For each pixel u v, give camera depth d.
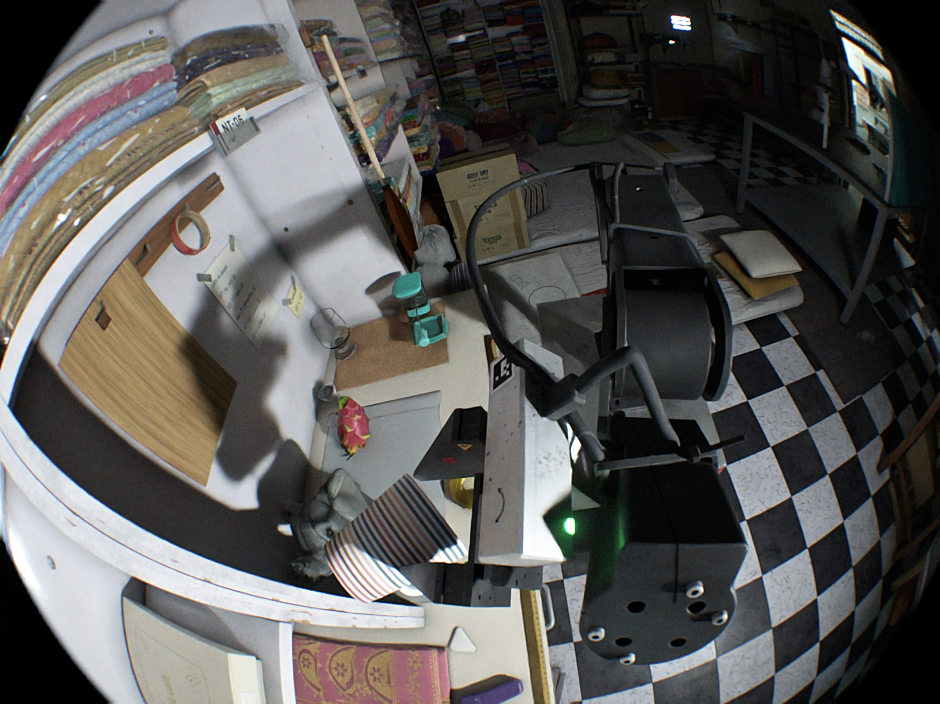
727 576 0.081
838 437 1.024
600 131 3.237
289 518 0.478
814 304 1.493
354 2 0.892
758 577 0.852
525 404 0.133
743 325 1.579
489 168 1.878
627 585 0.093
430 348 0.915
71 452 0.215
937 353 0.770
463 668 0.428
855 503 0.797
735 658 0.670
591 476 0.162
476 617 0.488
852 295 1.199
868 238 1.365
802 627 0.596
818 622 0.558
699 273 0.192
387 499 0.279
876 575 0.467
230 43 0.298
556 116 3.440
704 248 1.898
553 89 3.808
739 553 0.079
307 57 0.515
